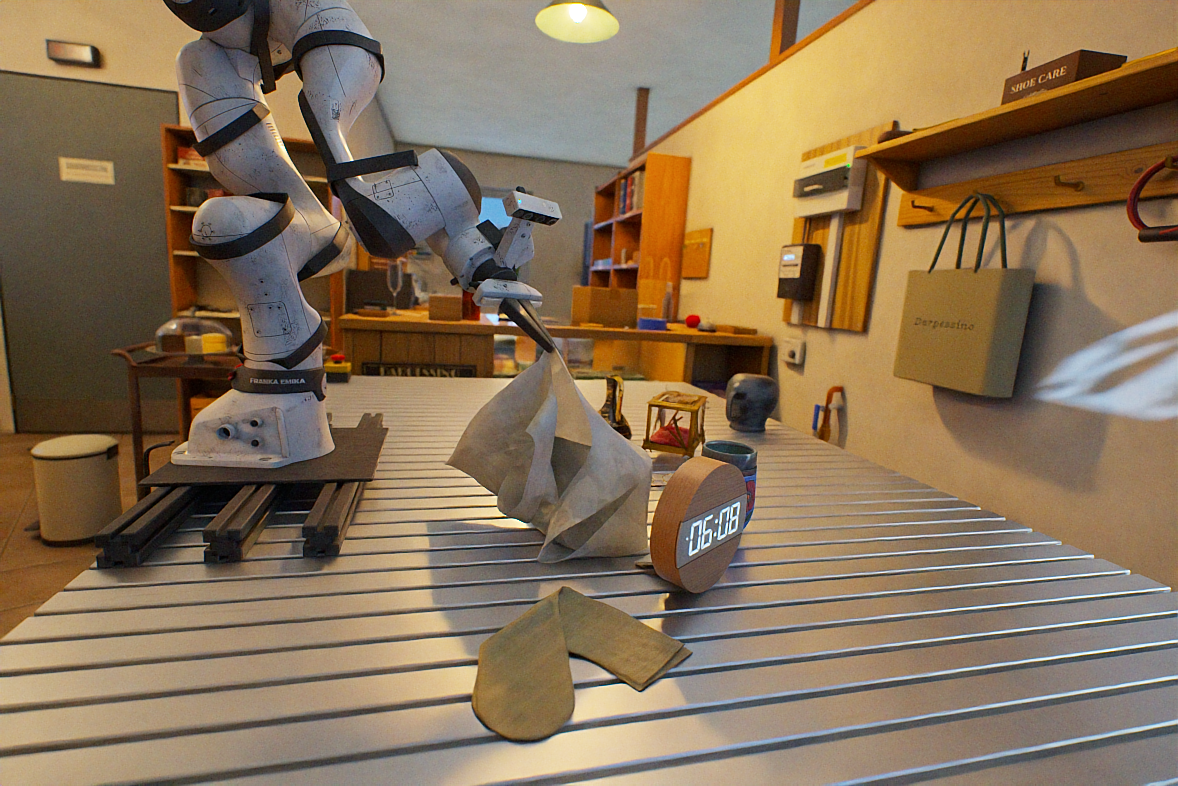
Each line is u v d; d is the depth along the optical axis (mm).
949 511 968
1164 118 1109
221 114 808
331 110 769
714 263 3005
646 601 629
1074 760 441
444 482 957
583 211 7197
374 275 3733
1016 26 1407
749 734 447
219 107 808
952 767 431
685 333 2313
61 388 3437
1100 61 1121
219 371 2069
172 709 436
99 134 3250
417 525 785
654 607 618
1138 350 1144
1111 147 1198
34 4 3080
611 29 2381
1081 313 1248
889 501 1003
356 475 832
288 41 782
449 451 1131
